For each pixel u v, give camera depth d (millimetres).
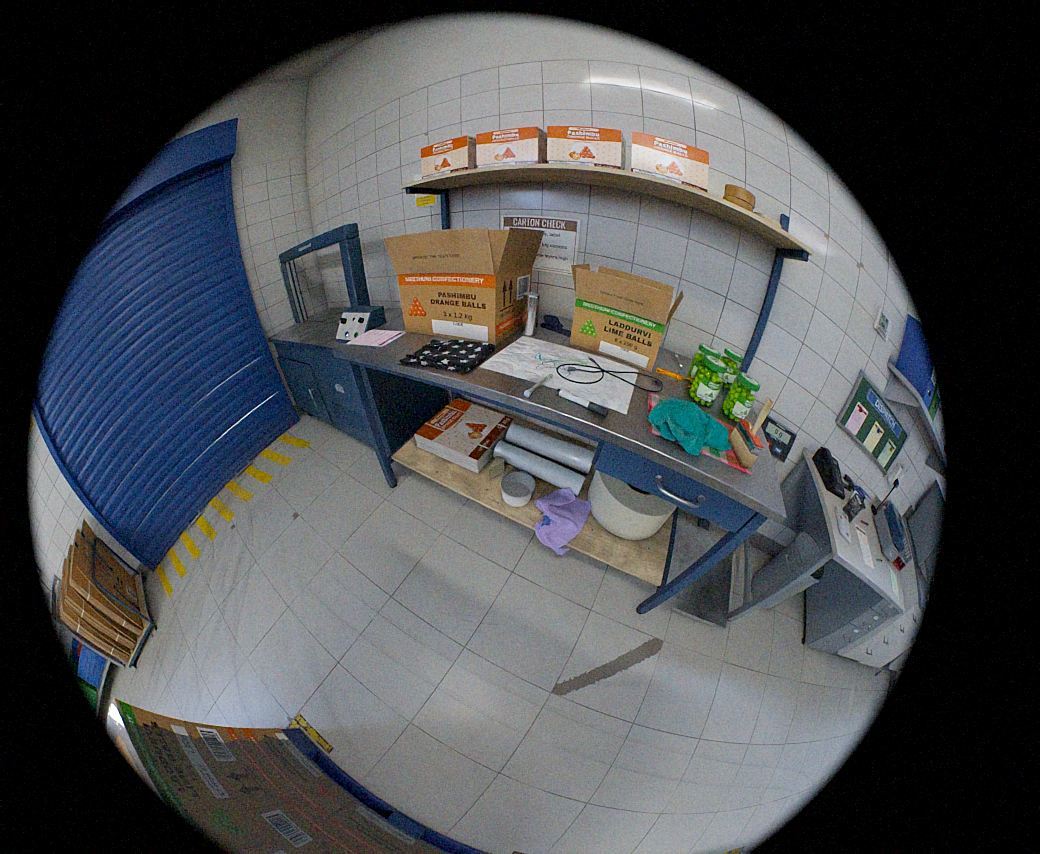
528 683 898
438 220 1027
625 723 733
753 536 1179
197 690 597
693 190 338
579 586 1172
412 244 675
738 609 893
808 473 731
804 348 526
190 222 476
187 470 1230
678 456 522
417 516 1437
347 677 878
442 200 906
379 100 442
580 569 1228
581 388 687
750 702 613
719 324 746
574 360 801
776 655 724
